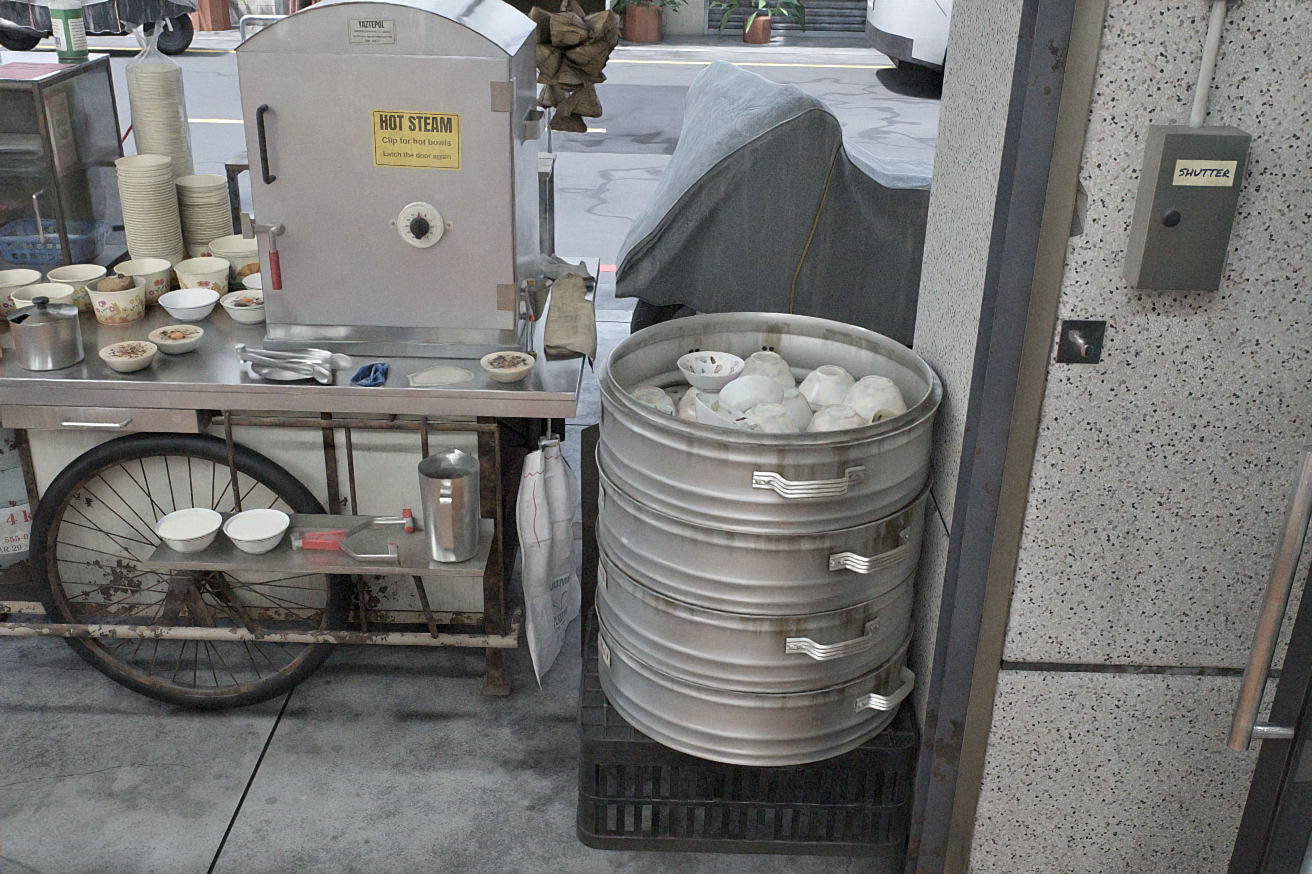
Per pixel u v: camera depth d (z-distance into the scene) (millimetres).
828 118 3968
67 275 2906
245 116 2439
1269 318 1647
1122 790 1966
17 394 2474
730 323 2554
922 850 2178
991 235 1810
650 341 2494
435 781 2619
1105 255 1616
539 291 2634
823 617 2174
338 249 2545
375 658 3009
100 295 2749
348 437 2480
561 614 2823
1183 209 1536
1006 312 1777
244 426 2610
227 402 2474
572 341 2718
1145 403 1699
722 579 2136
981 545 1930
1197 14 1495
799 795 2393
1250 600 1822
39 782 2594
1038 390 1709
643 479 2155
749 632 2170
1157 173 1519
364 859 2415
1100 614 1836
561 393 2454
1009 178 1776
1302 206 1586
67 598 2728
